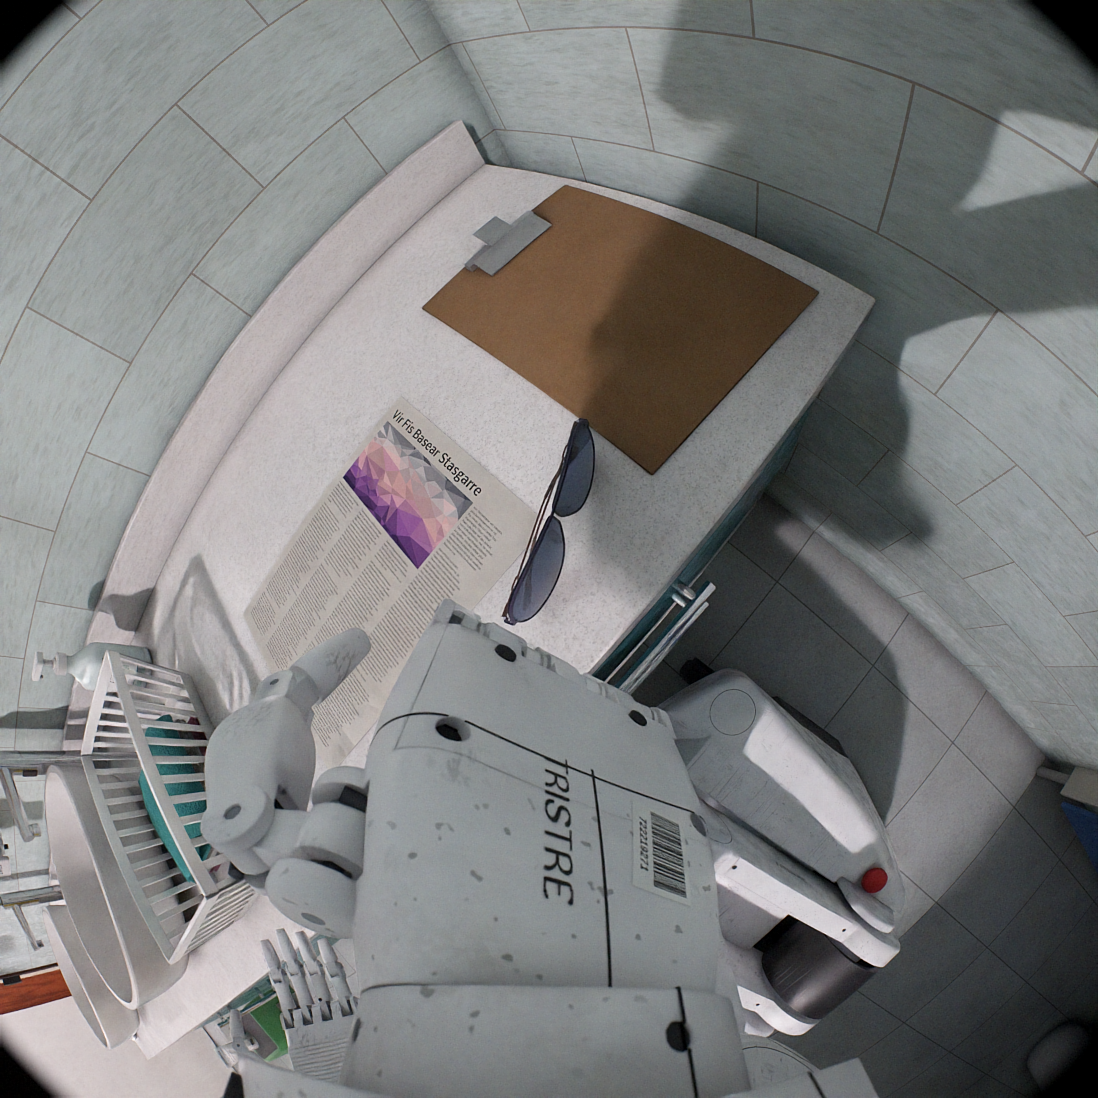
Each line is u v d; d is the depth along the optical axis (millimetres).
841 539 828
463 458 366
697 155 322
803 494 815
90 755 359
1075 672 375
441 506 363
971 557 485
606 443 330
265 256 389
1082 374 174
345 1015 226
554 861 56
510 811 61
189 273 333
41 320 224
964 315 249
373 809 57
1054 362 194
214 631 439
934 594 652
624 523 313
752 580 936
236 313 410
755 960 460
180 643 464
